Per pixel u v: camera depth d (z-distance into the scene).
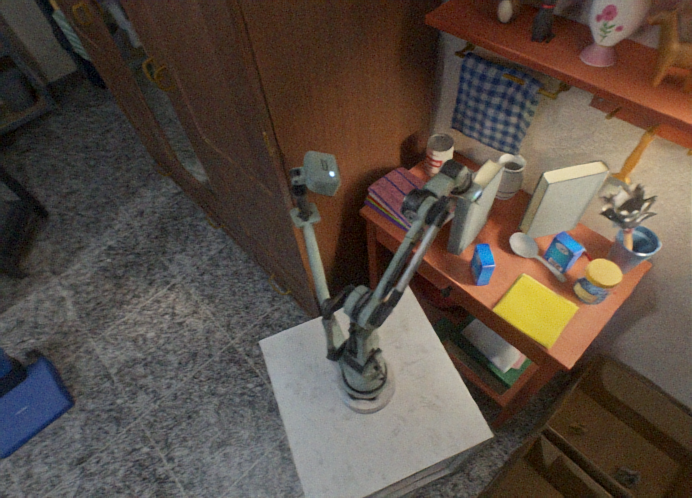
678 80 0.746
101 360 1.884
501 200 1.236
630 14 0.696
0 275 2.205
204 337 1.904
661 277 1.103
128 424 1.715
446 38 1.149
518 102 1.022
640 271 1.070
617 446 1.517
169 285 2.078
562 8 0.885
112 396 1.787
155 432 1.688
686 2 0.732
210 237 2.226
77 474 1.625
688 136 0.843
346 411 1.050
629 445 1.516
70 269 2.187
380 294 0.733
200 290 2.046
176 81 1.165
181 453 1.635
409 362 1.105
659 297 1.146
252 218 1.485
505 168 1.228
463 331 1.417
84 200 2.463
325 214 1.255
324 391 1.082
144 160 2.615
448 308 1.621
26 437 1.689
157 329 1.947
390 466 0.973
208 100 1.059
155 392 1.780
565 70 0.789
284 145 0.970
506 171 1.146
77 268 2.187
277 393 1.090
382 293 0.735
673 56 0.693
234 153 1.170
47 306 2.071
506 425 1.591
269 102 0.868
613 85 0.754
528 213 1.108
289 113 0.924
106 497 1.571
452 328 1.540
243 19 0.729
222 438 1.653
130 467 1.623
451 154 1.248
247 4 0.715
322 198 1.197
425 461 0.972
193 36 0.880
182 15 0.856
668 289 1.110
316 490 0.958
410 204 0.708
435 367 1.092
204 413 1.714
